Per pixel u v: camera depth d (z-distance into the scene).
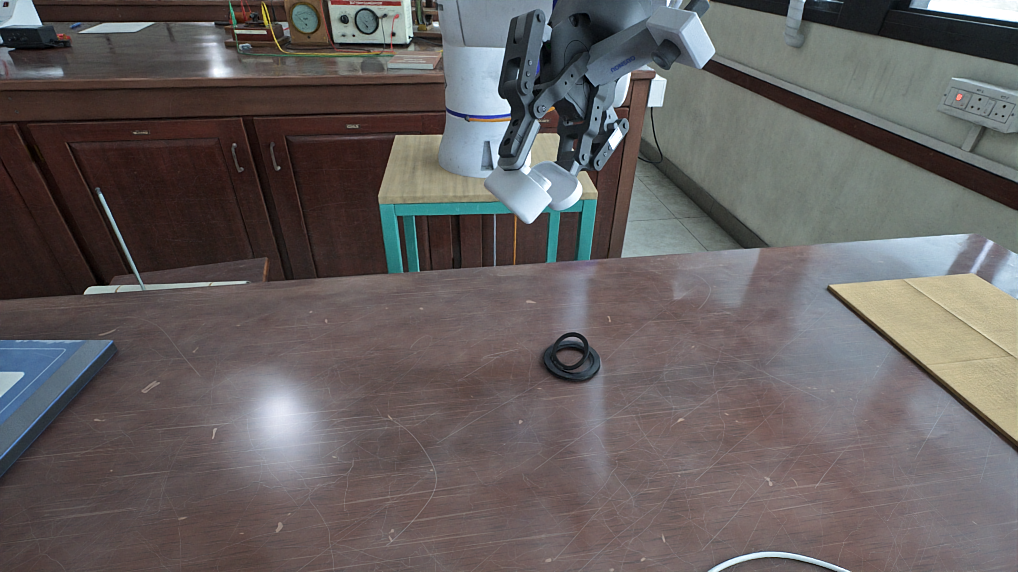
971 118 1.399
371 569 0.348
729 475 0.415
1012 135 1.352
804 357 0.535
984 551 0.366
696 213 2.862
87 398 0.471
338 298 0.608
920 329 0.571
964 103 1.410
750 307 0.607
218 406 0.466
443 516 0.381
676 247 2.538
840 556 0.361
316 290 0.621
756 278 0.660
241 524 0.373
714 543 0.367
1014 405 0.478
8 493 0.390
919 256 0.715
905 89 1.641
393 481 0.405
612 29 0.378
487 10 0.524
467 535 0.369
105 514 0.378
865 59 1.780
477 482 0.405
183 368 0.506
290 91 1.601
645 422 0.459
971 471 0.422
